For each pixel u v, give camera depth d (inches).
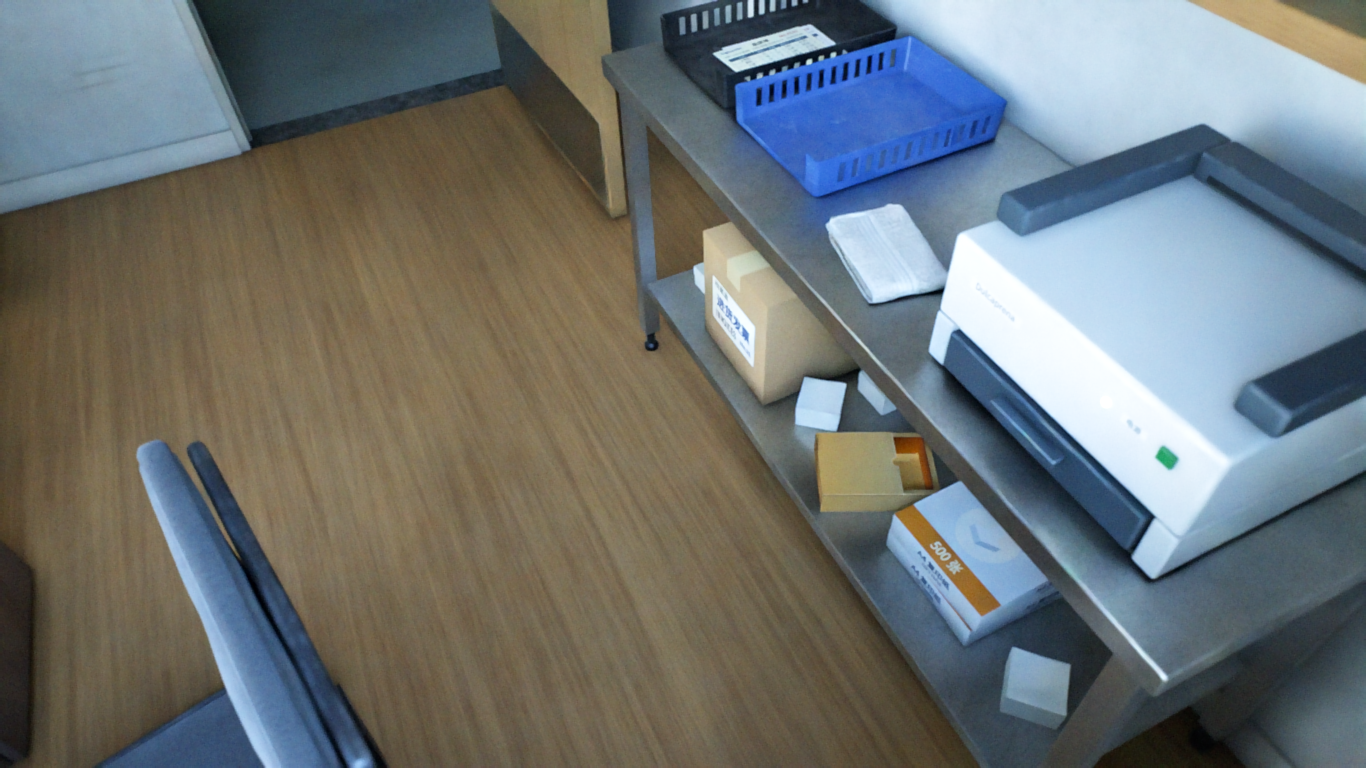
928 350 44.36
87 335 90.49
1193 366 32.87
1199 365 32.89
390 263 96.86
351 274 95.79
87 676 65.49
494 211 102.73
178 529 31.01
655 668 64.35
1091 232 38.35
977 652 55.24
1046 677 51.97
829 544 61.15
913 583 58.61
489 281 94.29
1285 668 50.21
